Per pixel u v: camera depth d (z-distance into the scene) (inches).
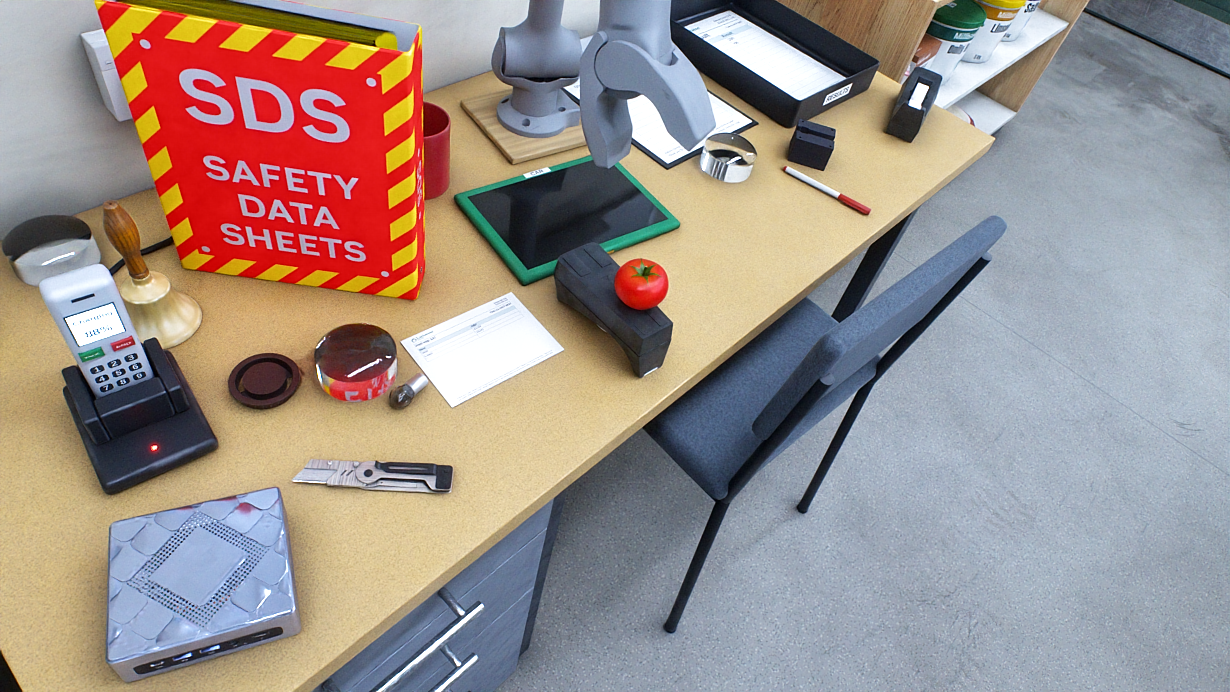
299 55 26.42
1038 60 107.27
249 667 24.10
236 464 28.49
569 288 34.95
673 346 36.07
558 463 30.85
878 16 62.17
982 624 61.61
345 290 34.88
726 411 47.47
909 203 47.18
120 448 27.30
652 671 54.78
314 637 25.00
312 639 24.95
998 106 112.57
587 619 56.44
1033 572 65.62
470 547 27.91
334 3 38.33
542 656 54.18
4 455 27.23
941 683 57.83
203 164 29.91
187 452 27.70
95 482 27.14
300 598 25.73
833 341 33.77
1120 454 76.35
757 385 49.30
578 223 39.96
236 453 28.78
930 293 39.68
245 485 28.01
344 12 27.38
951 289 45.73
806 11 66.25
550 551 43.10
